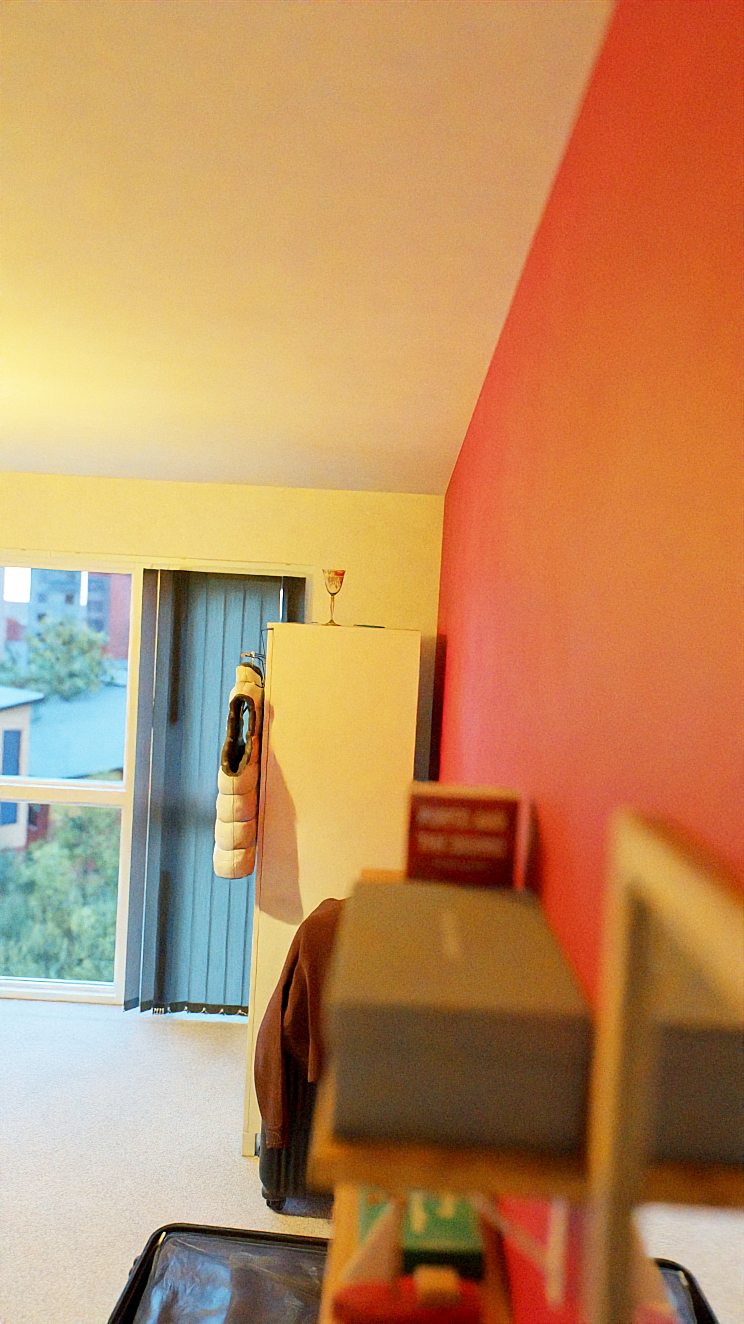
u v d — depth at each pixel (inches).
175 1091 139.84
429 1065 26.80
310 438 114.00
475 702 72.78
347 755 121.38
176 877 163.25
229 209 51.01
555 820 34.76
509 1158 26.60
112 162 46.54
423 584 158.43
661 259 24.18
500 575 59.40
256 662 161.97
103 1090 139.15
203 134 43.30
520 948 31.75
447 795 39.97
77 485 159.11
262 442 118.43
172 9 34.63
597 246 33.09
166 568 164.83
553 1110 26.77
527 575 46.45
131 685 165.96
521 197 47.70
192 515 158.86
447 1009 26.56
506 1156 26.69
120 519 159.21
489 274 58.16
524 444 50.80
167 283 63.01
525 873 41.55
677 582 21.03
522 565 48.64
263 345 76.00
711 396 19.44
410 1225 41.91
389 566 158.43
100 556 160.72
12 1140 125.41
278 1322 89.97
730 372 18.37
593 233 34.03
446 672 119.06
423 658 159.06
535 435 46.52
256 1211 113.14
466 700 82.27
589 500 31.73
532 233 51.90
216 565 160.28
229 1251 98.66
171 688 161.10
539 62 36.50
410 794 40.01
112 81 39.50
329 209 50.28
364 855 121.98
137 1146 125.31
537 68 36.89
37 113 42.44
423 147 43.29
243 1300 92.02
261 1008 123.35
